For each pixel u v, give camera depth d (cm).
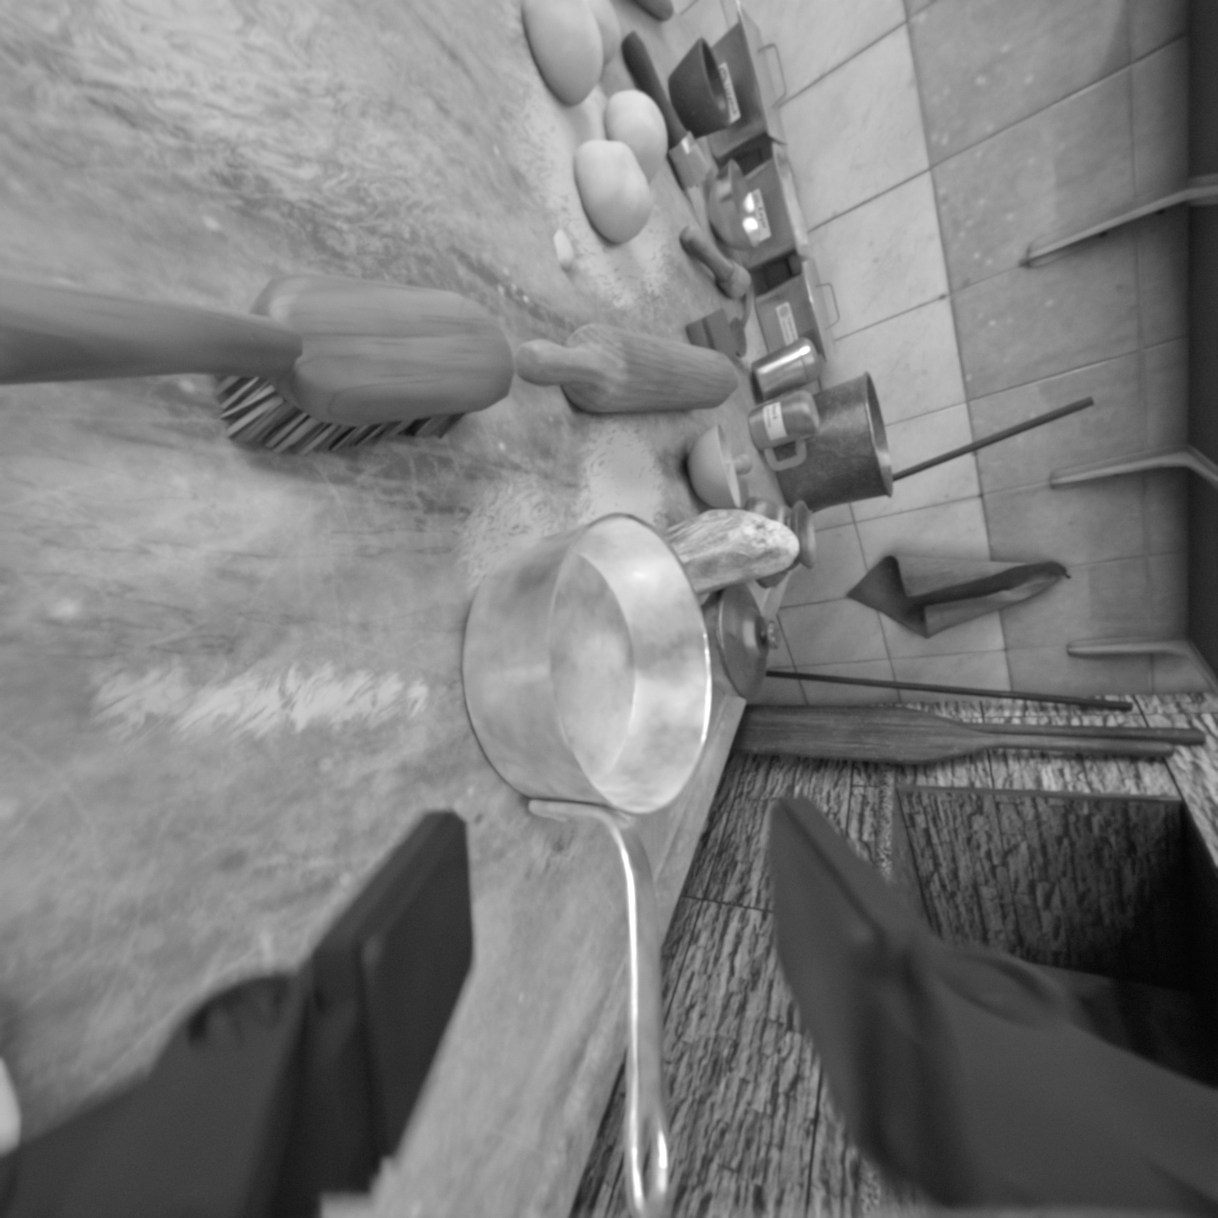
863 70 91.8
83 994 18.2
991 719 136.4
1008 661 134.7
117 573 20.5
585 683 42.3
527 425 42.0
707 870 132.4
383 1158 6.5
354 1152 6.1
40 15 21.0
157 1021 19.7
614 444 52.5
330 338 22.3
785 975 9.3
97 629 19.8
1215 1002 103.8
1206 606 103.4
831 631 151.2
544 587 30.4
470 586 34.9
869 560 136.0
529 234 45.8
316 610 26.5
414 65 37.4
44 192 20.4
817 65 93.8
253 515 24.8
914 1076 5.5
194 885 21.1
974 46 85.4
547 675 28.5
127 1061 18.9
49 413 19.6
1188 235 86.0
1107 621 120.6
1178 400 96.9
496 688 30.9
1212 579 98.8
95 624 19.8
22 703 18.0
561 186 51.2
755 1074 93.6
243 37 27.6
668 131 73.0
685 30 92.0
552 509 43.1
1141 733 113.8
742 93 87.5
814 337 101.2
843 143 97.7
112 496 20.7
